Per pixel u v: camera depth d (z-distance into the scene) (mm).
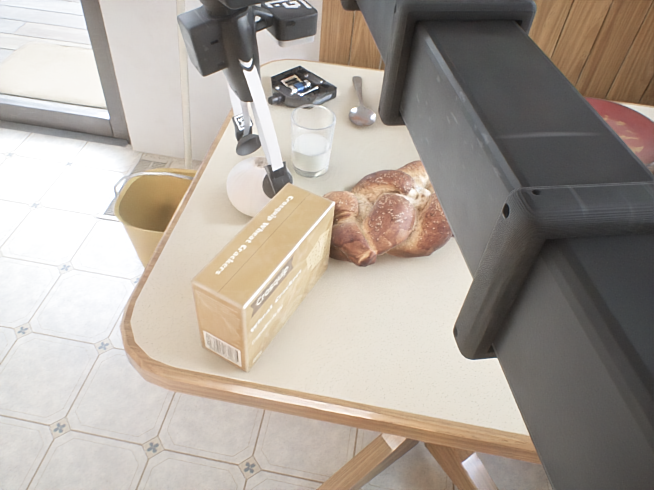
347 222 643
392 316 610
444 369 565
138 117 1901
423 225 650
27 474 1180
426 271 661
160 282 629
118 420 1276
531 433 132
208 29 503
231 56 528
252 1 447
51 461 1202
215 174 773
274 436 1267
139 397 1320
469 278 656
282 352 570
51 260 1616
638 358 99
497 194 147
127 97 1850
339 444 1261
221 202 732
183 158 1994
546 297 122
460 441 526
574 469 115
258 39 1614
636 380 97
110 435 1250
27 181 1862
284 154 814
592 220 119
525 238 120
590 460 109
